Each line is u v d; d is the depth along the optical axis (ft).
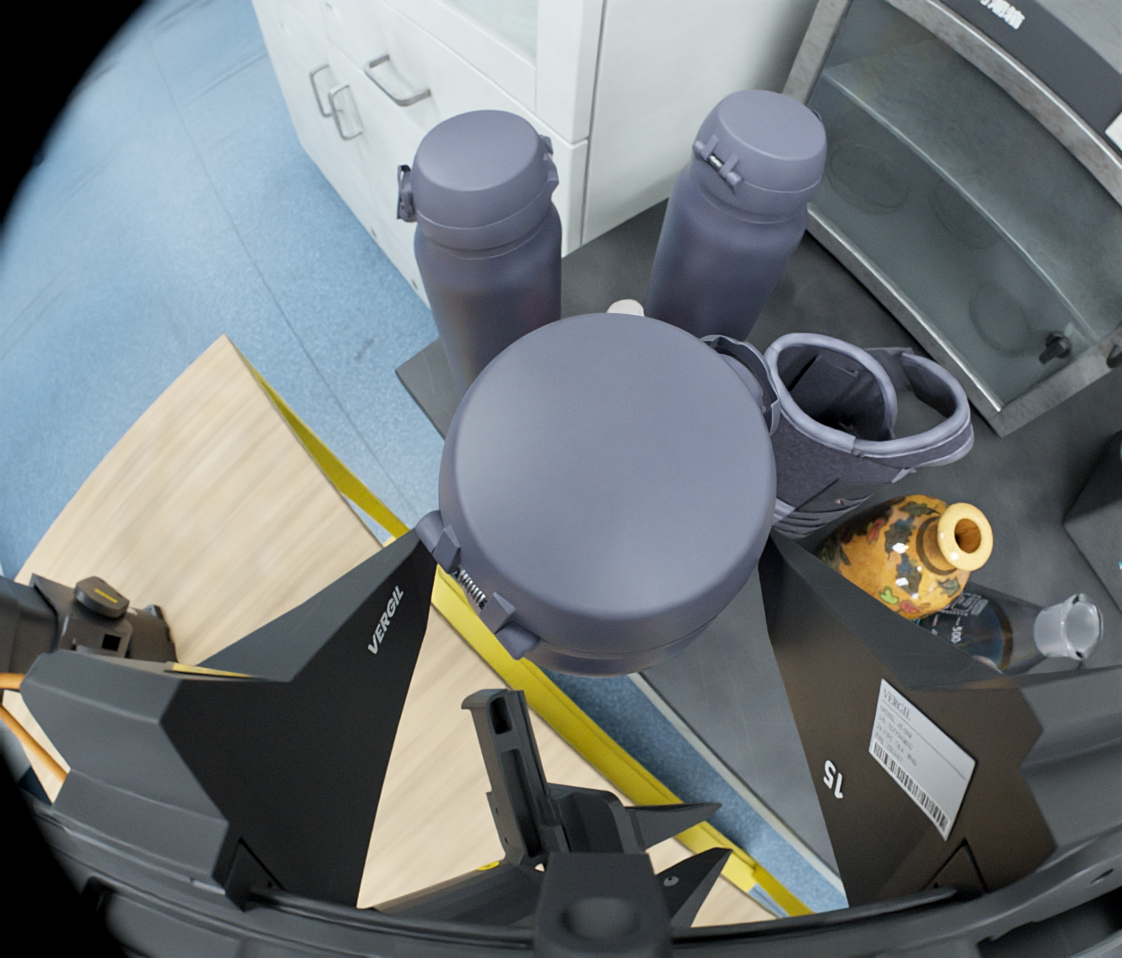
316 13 2.081
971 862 0.188
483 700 0.617
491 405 0.324
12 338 3.653
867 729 0.278
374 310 4.337
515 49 1.307
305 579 1.248
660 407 0.331
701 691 1.415
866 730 0.279
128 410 3.772
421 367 1.526
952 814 0.206
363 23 1.795
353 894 0.254
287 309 4.230
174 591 1.173
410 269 3.885
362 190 3.585
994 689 0.192
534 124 1.481
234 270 4.248
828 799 0.316
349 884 0.252
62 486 3.478
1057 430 1.799
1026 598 1.612
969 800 0.198
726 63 1.506
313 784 0.231
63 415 3.623
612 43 1.167
